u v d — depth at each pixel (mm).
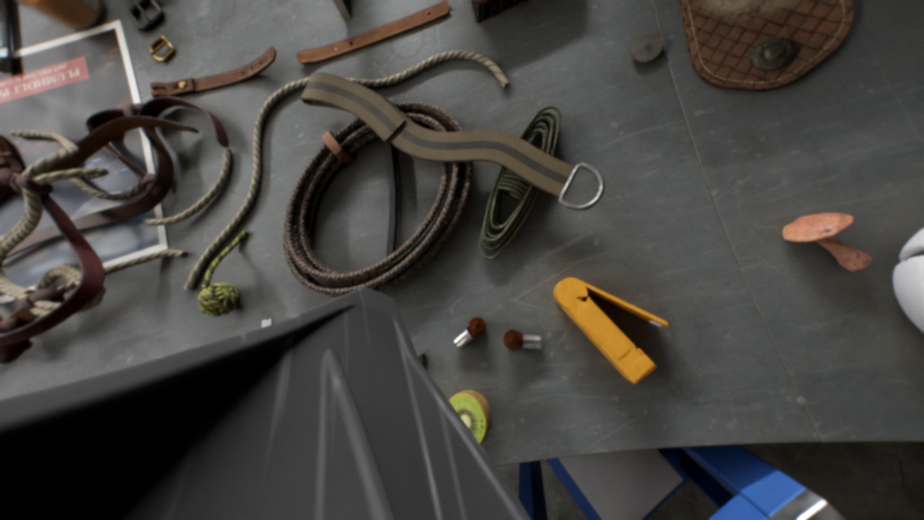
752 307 350
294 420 52
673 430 345
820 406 331
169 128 524
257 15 529
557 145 413
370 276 402
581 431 358
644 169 389
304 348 63
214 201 493
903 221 343
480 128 436
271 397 53
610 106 408
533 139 420
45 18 587
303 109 492
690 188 377
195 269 469
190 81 523
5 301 515
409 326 411
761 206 363
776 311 346
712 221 368
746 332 347
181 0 555
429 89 460
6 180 504
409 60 472
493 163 425
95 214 503
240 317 456
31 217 451
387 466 57
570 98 419
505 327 389
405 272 399
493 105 438
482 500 53
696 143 384
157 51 549
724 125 382
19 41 587
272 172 484
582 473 906
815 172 360
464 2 469
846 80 370
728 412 340
